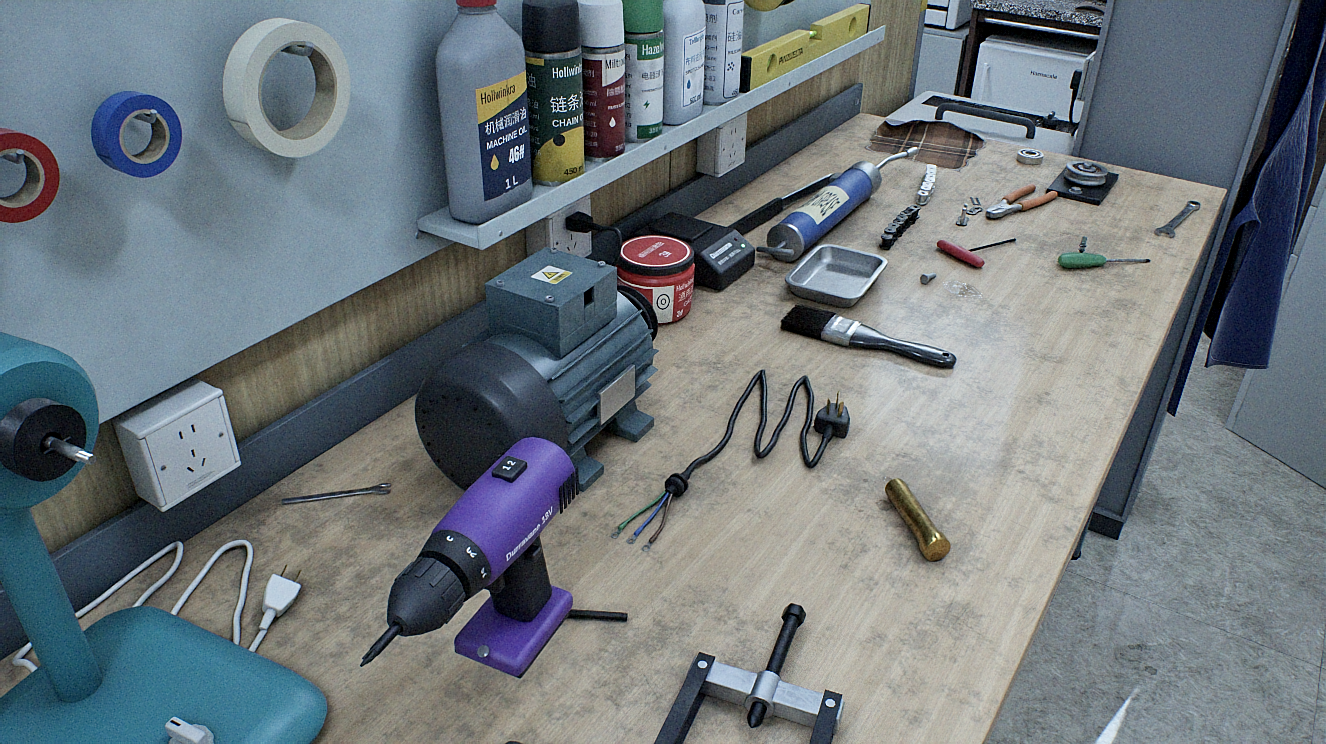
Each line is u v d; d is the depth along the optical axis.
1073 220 1.618
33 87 0.702
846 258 1.455
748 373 1.211
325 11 0.893
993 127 2.131
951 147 1.899
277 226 0.922
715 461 1.063
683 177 1.574
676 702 0.765
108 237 0.786
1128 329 1.316
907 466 1.060
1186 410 2.693
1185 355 1.972
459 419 0.935
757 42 1.597
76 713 0.730
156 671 0.765
